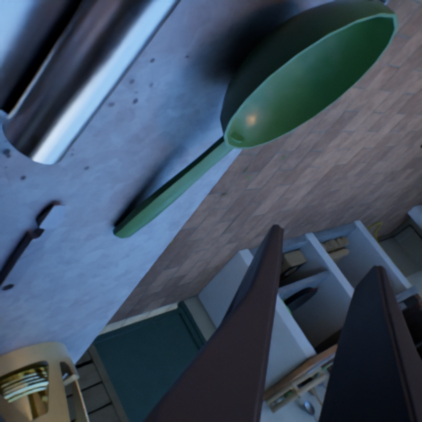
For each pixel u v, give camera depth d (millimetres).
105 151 245
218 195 2533
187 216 359
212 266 3433
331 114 2475
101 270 355
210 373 94
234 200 2698
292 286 3555
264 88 264
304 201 3358
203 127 275
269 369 3379
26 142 181
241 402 92
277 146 2440
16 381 395
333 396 137
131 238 339
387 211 5037
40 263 300
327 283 3946
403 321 126
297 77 263
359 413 123
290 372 3258
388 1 1924
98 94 174
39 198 248
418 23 2203
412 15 2121
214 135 288
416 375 114
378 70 2361
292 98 268
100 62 165
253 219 3107
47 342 411
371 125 2886
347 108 2524
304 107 268
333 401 136
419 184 4809
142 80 218
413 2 2039
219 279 3617
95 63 165
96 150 241
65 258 312
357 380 128
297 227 3778
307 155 2737
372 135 3028
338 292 3887
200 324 3653
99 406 2345
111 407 2372
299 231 3899
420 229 5922
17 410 365
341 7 204
